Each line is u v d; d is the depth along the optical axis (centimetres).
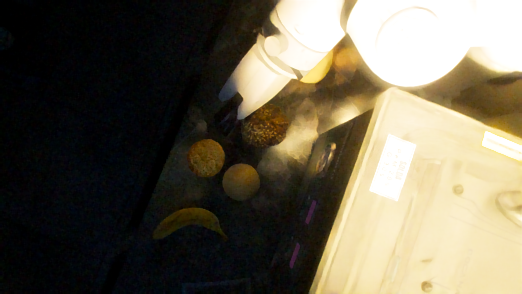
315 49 23.4
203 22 132.1
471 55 44.0
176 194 56.2
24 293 119.8
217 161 55.5
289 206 56.6
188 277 54.9
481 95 59.5
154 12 131.7
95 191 124.2
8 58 111.0
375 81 59.2
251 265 55.4
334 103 58.5
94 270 121.4
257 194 56.6
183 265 55.1
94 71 128.6
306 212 41.2
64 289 120.5
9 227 122.0
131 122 127.1
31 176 124.0
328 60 54.9
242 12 59.7
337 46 59.6
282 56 24.5
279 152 57.4
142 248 55.2
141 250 55.1
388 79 18.9
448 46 15.2
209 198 56.3
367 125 29.9
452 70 48.7
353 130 34.2
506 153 24.1
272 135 54.0
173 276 54.9
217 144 56.4
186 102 66.0
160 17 131.5
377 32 17.4
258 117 53.9
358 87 59.0
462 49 15.3
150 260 55.0
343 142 36.1
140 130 126.9
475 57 43.4
